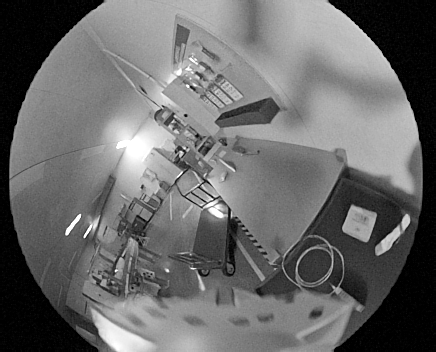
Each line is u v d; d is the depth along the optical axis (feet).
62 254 5.523
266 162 2.244
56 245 4.321
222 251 4.536
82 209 10.584
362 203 0.715
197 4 0.443
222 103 2.453
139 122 15.920
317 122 1.143
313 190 1.277
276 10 0.286
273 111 1.409
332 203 1.033
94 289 7.225
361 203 0.726
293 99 1.157
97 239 19.553
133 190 19.944
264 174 2.115
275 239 1.321
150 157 18.123
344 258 0.620
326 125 1.053
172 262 8.136
